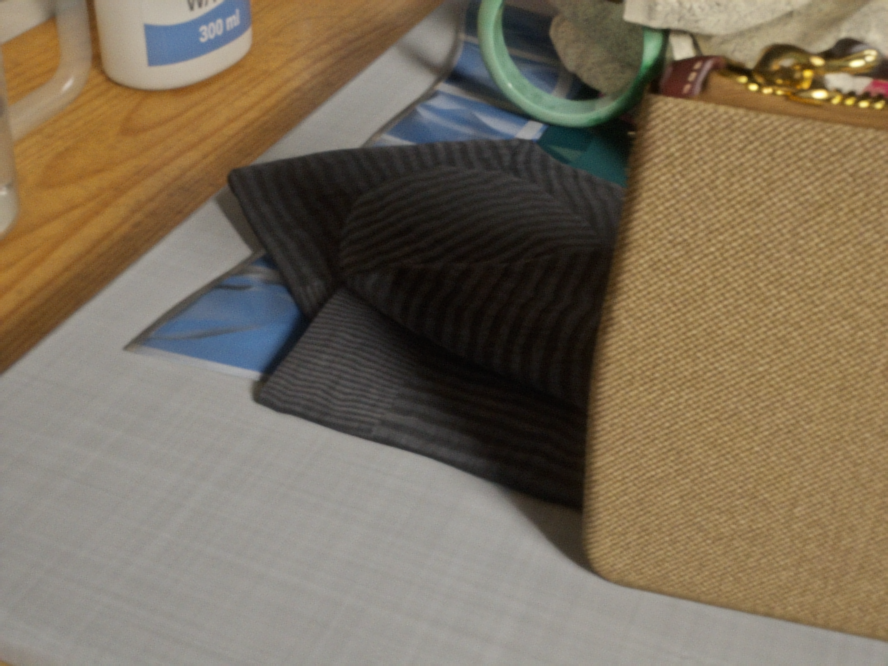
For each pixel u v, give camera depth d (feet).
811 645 0.921
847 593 0.899
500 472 1.043
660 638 0.921
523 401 1.114
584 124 1.563
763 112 0.724
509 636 0.917
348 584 0.952
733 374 0.820
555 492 1.027
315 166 1.378
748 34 1.429
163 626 0.911
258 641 0.904
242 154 1.736
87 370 1.152
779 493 0.864
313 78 1.947
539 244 1.251
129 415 1.103
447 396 1.114
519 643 0.912
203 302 1.242
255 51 2.022
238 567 0.961
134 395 1.125
